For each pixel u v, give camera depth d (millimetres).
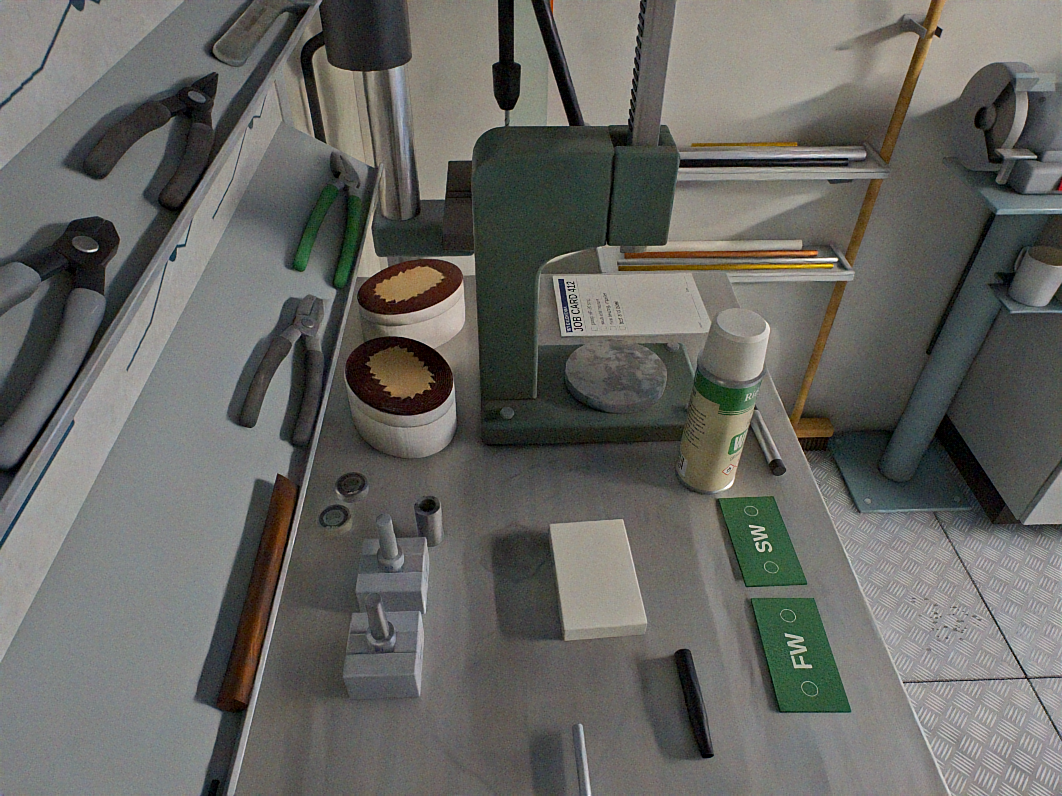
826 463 2082
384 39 973
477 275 750
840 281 1752
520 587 719
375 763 596
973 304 1646
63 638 409
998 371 1895
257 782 585
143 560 461
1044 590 1783
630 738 613
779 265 1661
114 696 403
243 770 591
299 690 640
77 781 370
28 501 411
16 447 287
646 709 632
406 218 1305
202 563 480
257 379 594
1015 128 1343
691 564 741
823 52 1459
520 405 859
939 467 2060
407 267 1004
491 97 1490
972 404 2002
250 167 793
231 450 550
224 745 416
